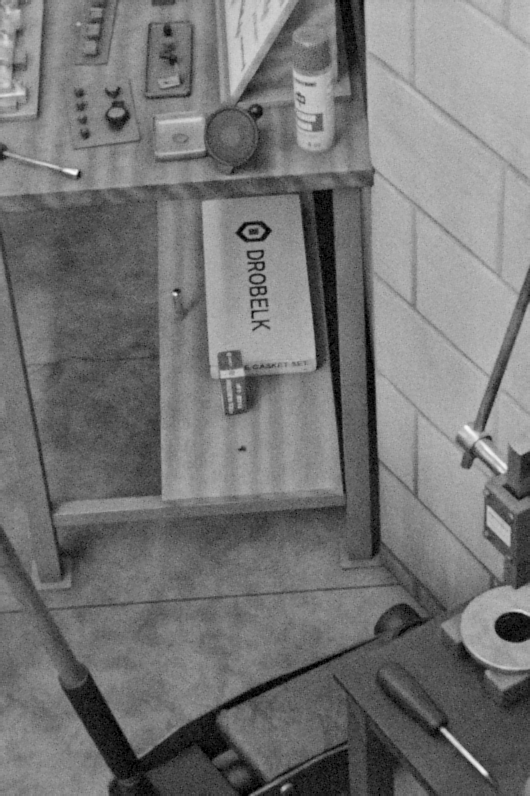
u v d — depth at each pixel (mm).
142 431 3963
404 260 3114
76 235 4397
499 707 2377
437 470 3322
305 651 3557
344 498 3590
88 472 3892
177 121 3178
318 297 3926
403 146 2967
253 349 3785
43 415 4009
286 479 3590
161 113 3200
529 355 2906
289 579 3676
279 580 3675
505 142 2722
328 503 3597
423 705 2353
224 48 3282
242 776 3261
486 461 2329
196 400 3743
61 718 3481
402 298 3181
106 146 3147
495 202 2809
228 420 3702
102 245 4368
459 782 2305
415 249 3076
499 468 2314
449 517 3356
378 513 3778
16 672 3557
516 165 2722
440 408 3218
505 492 2240
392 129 2974
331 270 4271
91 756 3422
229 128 3062
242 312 3860
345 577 3672
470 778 2308
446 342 3111
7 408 3400
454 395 3158
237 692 3501
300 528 3762
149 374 4076
